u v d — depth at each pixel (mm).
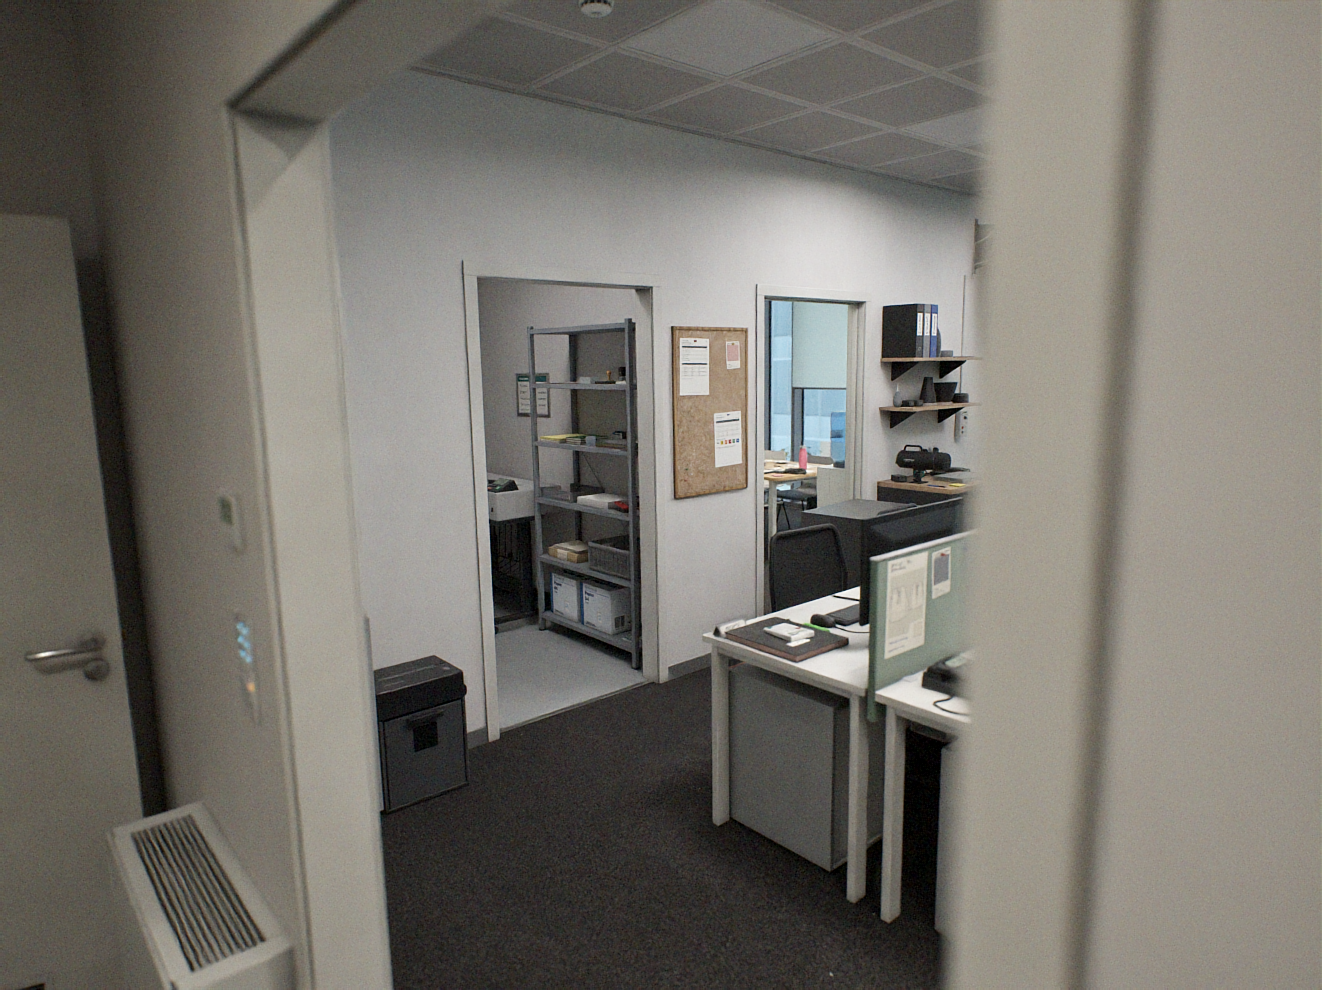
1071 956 388
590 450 4819
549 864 2900
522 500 5332
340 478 1368
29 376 1975
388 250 3308
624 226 4050
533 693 4417
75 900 2161
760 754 2981
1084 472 356
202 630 1789
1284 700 322
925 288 5792
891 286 5529
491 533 6539
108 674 2135
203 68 1304
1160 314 339
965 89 3641
